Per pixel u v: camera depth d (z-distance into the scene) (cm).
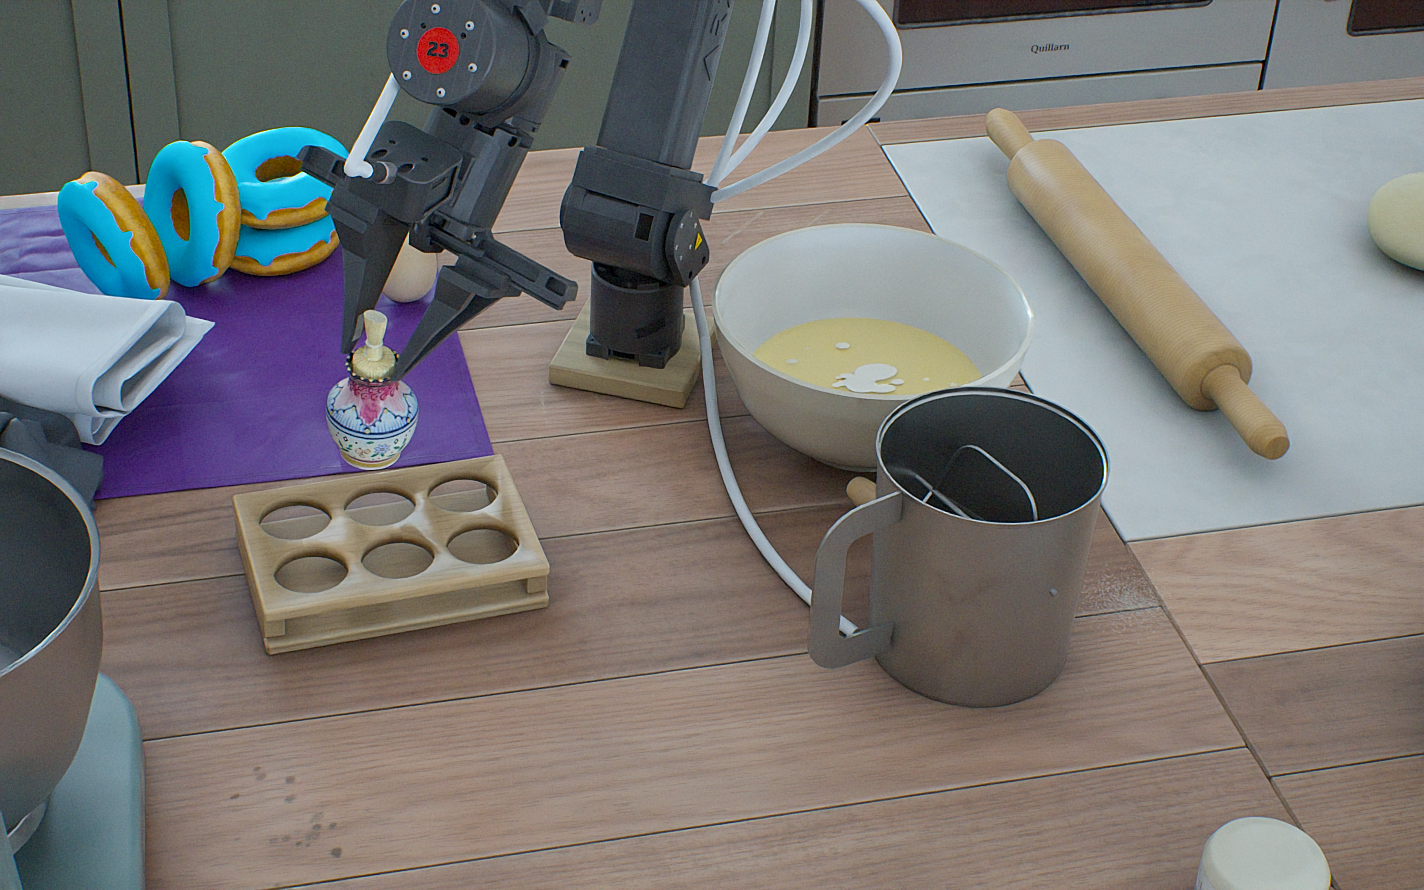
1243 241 178.1
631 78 151.1
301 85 312.9
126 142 310.8
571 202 152.0
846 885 124.4
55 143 309.4
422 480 145.5
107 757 124.7
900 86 333.0
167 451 151.9
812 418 145.7
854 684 136.9
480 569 138.9
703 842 126.5
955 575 130.2
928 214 179.5
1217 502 152.1
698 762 131.3
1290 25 342.6
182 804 127.2
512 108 128.4
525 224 176.1
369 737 131.9
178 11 303.1
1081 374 163.1
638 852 125.7
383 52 313.0
